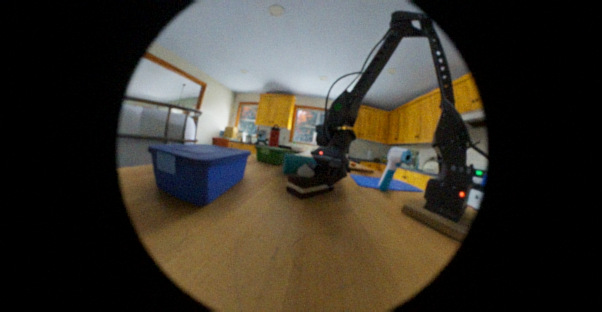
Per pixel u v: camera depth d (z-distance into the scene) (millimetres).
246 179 315
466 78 526
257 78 2511
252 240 110
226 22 856
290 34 1180
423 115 1592
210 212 136
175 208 109
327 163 311
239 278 59
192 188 130
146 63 931
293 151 717
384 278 62
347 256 100
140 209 64
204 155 152
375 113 2893
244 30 1061
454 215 99
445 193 132
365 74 299
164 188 126
